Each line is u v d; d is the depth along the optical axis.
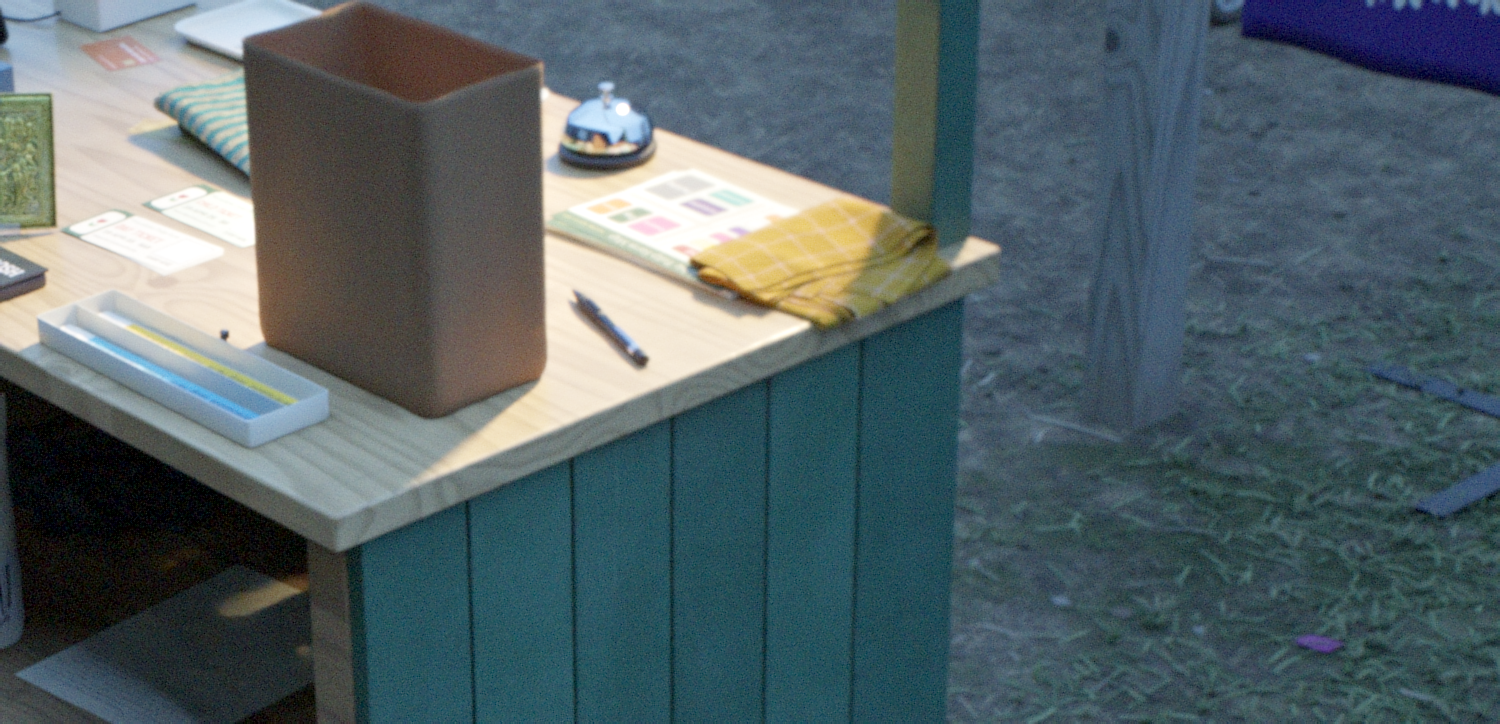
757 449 2.552
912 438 2.654
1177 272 4.258
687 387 2.464
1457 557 3.964
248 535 3.261
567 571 2.478
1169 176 4.179
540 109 2.373
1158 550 4.046
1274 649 3.820
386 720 2.423
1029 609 3.946
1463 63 4.171
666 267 2.616
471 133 2.346
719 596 2.587
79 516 3.299
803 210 2.638
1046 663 3.830
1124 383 4.310
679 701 2.604
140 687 3.015
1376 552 3.998
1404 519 4.064
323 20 2.497
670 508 2.525
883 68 5.572
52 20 3.291
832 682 2.706
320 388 2.438
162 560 3.230
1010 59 5.560
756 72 5.604
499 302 2.419
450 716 2.460
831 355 2.563
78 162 2.943
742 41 5.743
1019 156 5.184
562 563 2.471
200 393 2.479
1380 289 4.649
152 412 2.477
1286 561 3.987
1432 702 3.693
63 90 3.110
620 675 2.553
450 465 2.359
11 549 3.078
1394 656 3.785
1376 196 4.934
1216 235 4.857
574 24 5.890
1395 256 4.742
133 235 2.779
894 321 2.572
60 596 3.183
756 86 5.546
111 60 3.170
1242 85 5.370
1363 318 4.571
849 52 5.652
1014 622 3.922
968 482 4.242
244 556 3.224
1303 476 4.183
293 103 2.425
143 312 2.604
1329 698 3.718
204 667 3.038
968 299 4.732
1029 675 3.814
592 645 2.523
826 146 5.286
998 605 3.961
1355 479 4.164
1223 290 4.688
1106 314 4.296
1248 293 4.673
